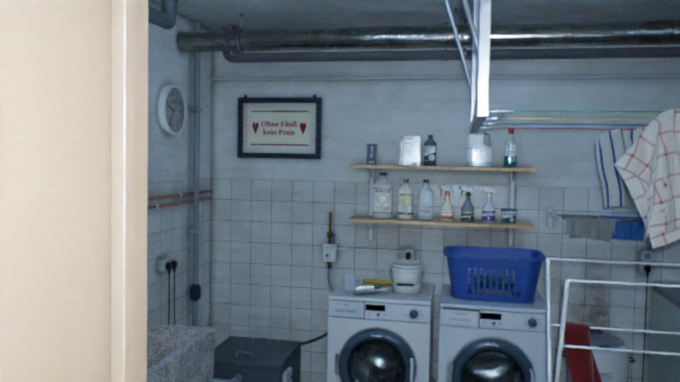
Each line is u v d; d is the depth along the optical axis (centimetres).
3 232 35.7
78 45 42.2
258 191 426.3
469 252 380.2
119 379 47.1
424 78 398.9
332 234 413.4
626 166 163.8
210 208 432.2
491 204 382.4
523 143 390.9
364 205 412.4
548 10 347.5
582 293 387.9
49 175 39.5
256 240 428.1
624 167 164.0
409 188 391.7
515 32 335.3
